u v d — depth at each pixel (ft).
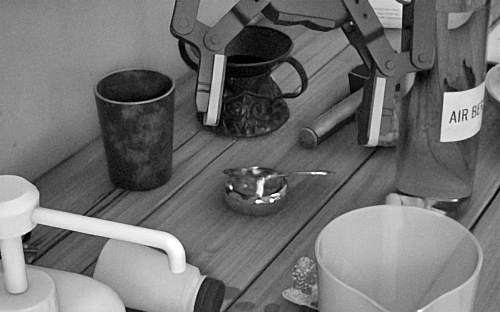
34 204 1.889
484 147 4.036
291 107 4.333
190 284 3.097
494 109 4.298
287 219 3.628
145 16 4.273
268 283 3.325
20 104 3.724
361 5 1.929
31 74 3.738
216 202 3.727
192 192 3.786
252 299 3.257
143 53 4.323
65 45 3.867
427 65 1.963
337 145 4.060
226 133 4.103
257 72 4.013
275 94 4.145
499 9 5.183
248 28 4.276
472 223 3.604
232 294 3.276
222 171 3.907
